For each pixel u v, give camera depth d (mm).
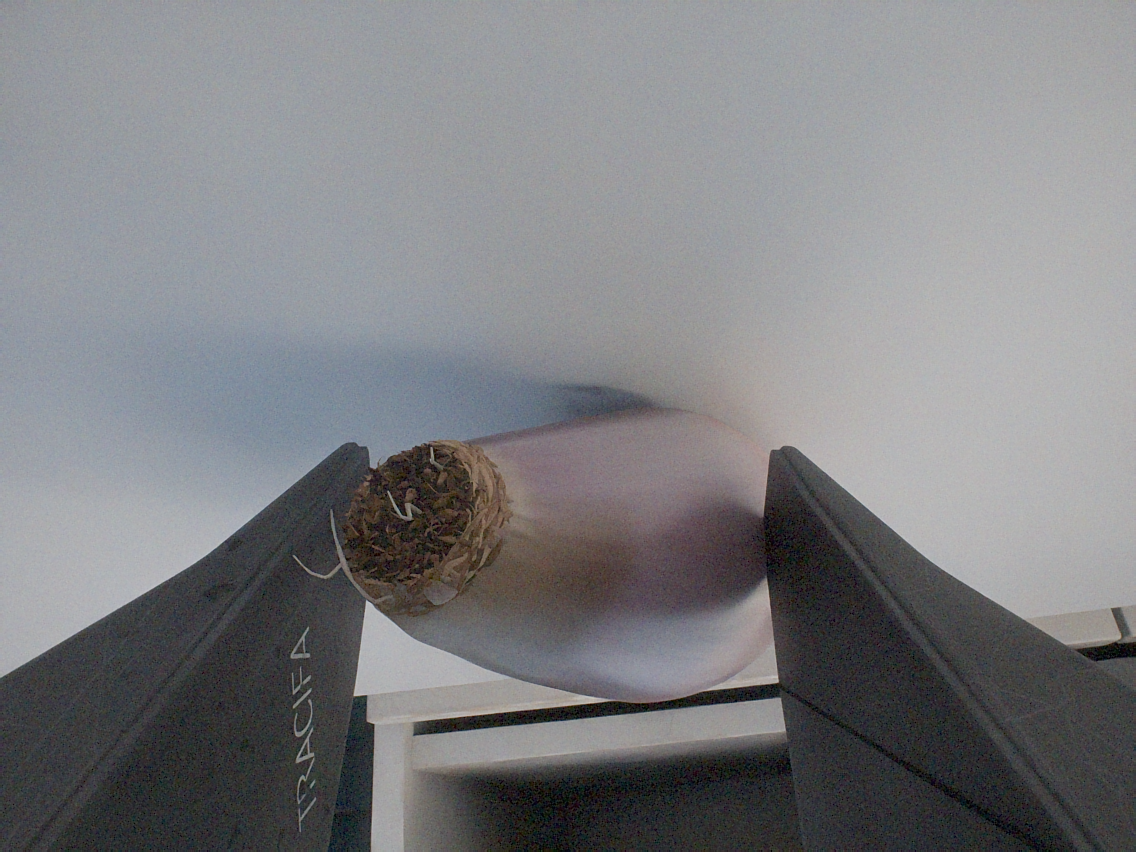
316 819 75
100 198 73
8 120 65
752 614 92
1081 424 139
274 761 65
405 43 62
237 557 65
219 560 64
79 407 106
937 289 98
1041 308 104
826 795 73
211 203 75
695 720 427
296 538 69
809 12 62
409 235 82
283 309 91
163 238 79
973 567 221
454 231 82
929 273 95
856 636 66
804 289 96
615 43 63
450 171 74
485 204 79
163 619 56
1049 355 116
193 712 52
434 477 65
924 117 73
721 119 71
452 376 107
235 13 58
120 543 151
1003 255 93
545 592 69
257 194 75
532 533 68
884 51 66
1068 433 142
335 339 97
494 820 600
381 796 418
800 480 82
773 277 93
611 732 430
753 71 67
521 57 64
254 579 62
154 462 122
